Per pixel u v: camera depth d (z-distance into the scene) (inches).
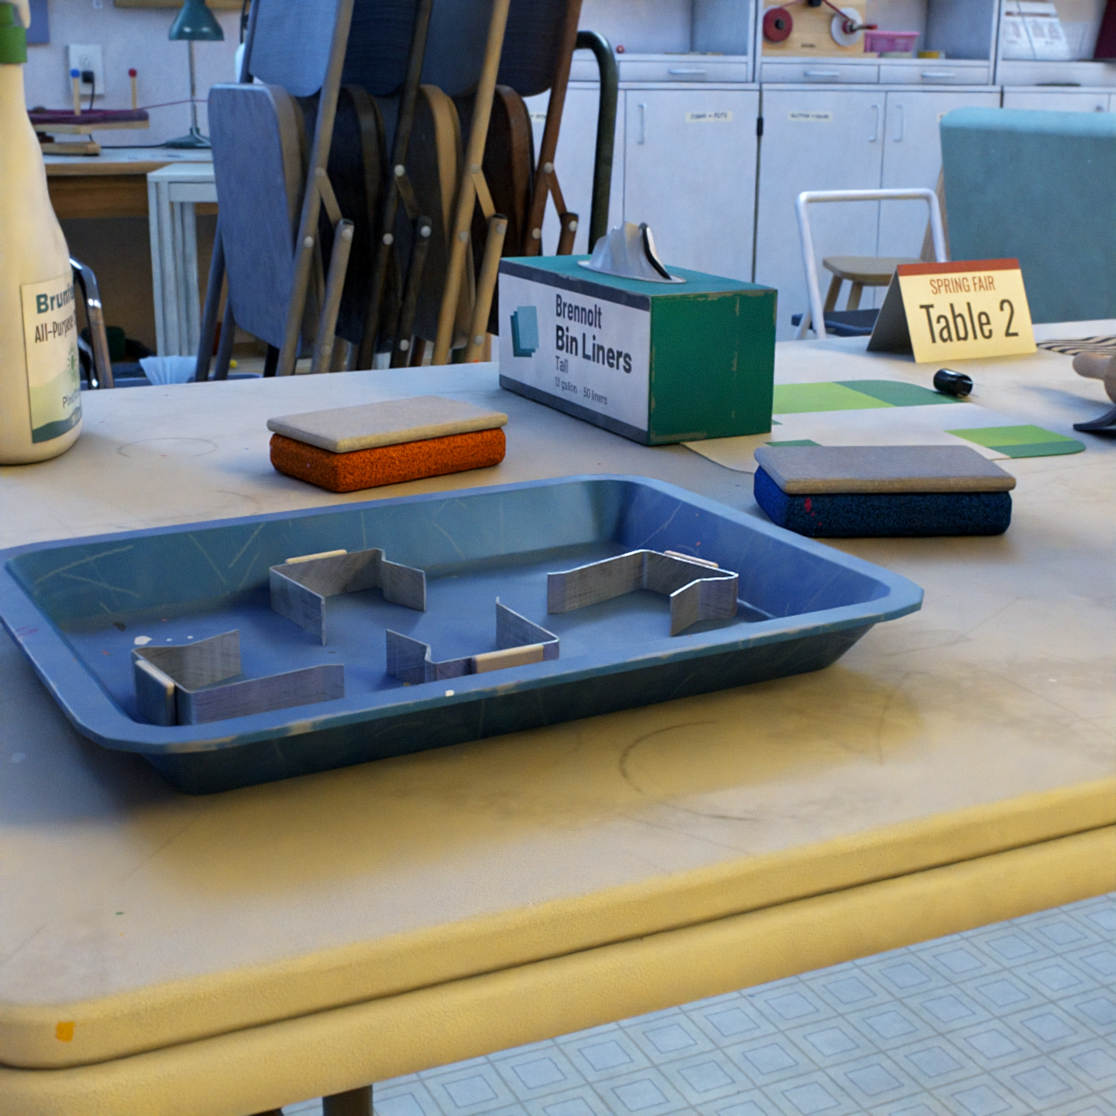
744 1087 62.53
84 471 34.26
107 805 18.84
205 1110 15.41
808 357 48.69
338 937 16.05
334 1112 26.53
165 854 17.69
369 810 18.80
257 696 20.63
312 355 86.18
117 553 25.03
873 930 18.47
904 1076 63.28
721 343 36.98
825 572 24.39
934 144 191.98
